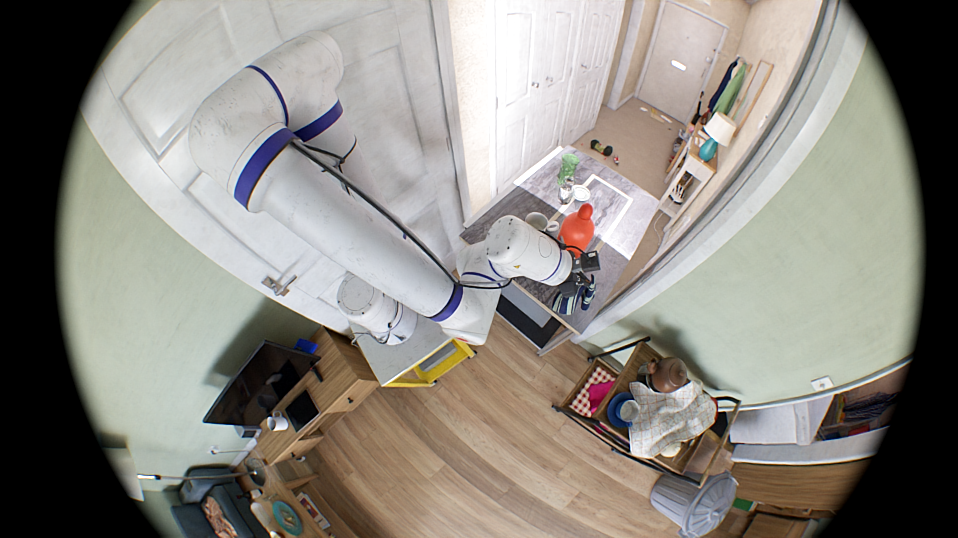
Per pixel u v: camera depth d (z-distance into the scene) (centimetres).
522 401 137.8
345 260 32.0
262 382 72.7
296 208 25.5
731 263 43.2
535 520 92.9
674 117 322.5
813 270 22.2
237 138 17.1
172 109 16.2
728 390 64.8
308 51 22.5
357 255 32.1
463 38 83.1
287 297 79.1
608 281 86.9
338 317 112.7
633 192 110.3
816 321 23.1
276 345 73.9
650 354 84.6
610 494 97.6
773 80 52.5
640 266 183.2
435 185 112.9
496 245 46.4
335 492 95.7
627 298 84.7
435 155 100.4
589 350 149.0
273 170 21.5
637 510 85.9
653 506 84.7
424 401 138.0
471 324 47.6
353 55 48.3
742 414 89.7
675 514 58.8
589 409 114.9
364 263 33.1
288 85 21.9
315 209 27.0
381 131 73.8
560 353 152.7
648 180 235.7
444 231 145.3
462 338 49.0
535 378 145.1
